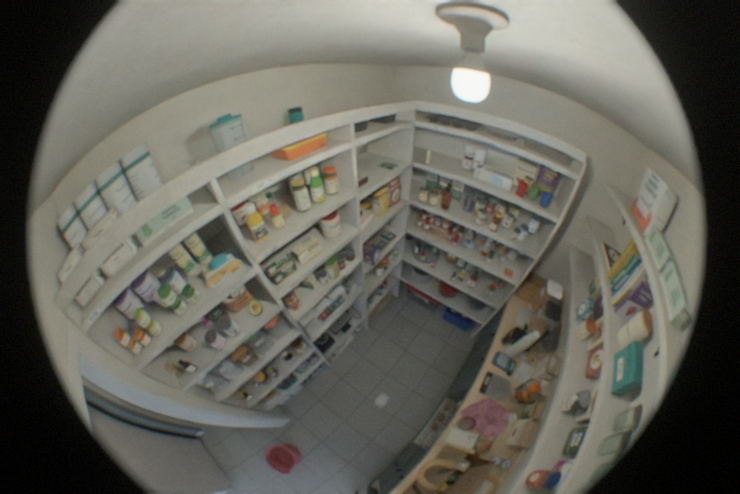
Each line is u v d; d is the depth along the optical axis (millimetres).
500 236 1252
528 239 1212
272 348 1049
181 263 636
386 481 712
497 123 877
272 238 789
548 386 720
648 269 218
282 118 927
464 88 238
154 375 403
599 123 574
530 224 1220
